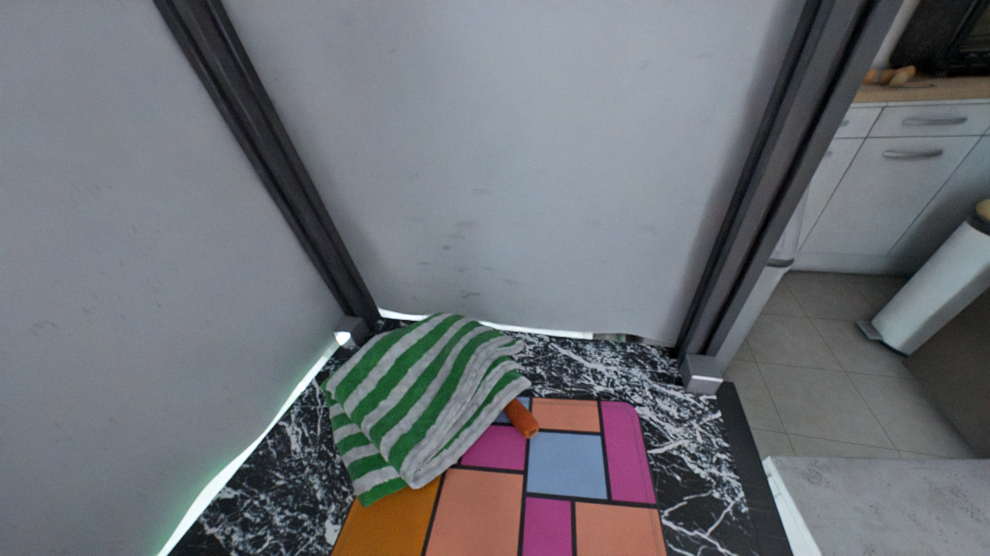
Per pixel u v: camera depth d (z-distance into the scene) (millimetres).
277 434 417
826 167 1371
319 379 485
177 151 318
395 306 575
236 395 382
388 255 493
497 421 400
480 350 429
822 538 331
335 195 439
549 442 372
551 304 480
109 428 284
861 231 1505
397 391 409
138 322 290
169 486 333
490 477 348
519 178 357
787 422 1115
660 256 390
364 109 356
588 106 300
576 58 277
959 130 1181
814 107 228
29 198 225
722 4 235
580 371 450
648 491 322
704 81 268
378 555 301
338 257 484
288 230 443
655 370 439
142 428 306
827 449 1031
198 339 341
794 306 1550
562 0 253
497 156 346
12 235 218
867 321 1430
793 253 854
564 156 334
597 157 328
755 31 237
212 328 357
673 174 325
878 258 1613
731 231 306
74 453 263
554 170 345
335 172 411
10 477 227
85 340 259
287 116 378
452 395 396
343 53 322
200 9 282
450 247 456
